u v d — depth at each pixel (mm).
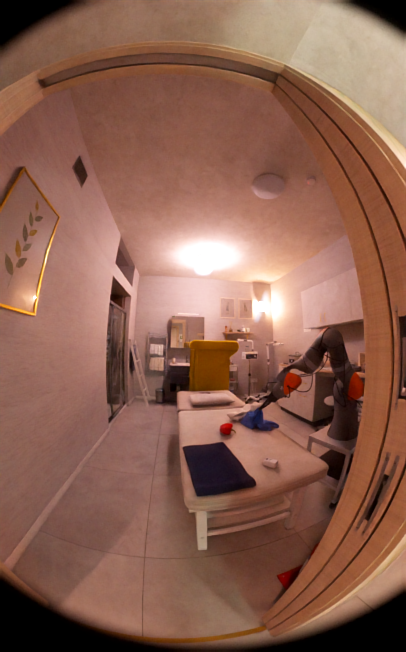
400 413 128
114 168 1260
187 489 546
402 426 119
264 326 4406
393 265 159
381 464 124
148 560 353
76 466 985
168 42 159
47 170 649
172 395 3748
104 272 1992
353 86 411
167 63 252
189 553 448
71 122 623
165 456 1586
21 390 638
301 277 3349
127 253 2988
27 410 649
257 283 4566
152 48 166
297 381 1061
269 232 2399
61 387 1075
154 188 1602
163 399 3511
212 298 4281
